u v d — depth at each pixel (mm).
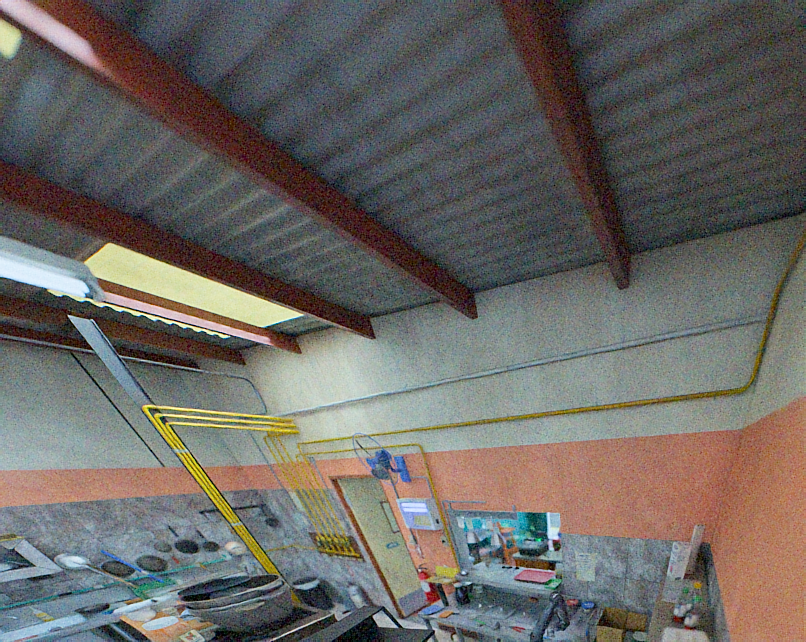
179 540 3185
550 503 2067
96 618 2584
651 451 1619
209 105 697
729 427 1421
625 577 2161
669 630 909
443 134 789
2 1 494
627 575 2143
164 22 586
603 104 708
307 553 4129
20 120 767
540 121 753
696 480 1609
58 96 706
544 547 3820
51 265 939
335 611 4413
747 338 1231
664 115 742
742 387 1299
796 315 836
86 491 2646
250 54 630
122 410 2758
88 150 834
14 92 713
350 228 996
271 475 3360
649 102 710
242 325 1908
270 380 2510
